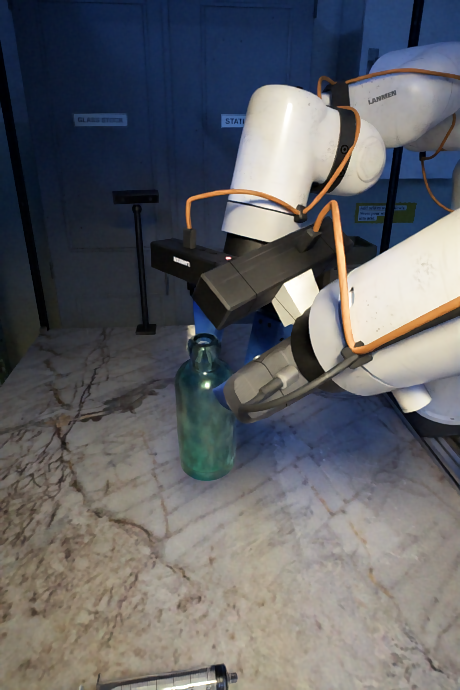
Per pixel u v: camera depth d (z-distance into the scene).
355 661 0.543
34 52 1.396
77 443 0.921
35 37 1.381
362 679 0.525
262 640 0.564
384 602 0.611
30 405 1.048
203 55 1.438
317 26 1.846
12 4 1.344
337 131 0.423
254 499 0.782
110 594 0.620
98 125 1.492
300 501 0.779
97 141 1.511
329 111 0.419
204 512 0.755
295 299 0.305
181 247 0.429
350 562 0.668
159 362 1.249
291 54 1.461
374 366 0.245
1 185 1.976
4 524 0.729
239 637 0.568
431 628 0.579
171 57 1.434
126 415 1.013
